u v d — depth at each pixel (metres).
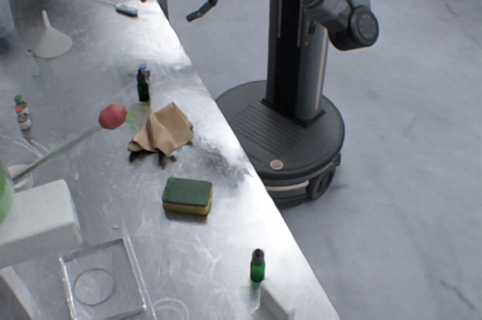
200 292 0.904
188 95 1.285
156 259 0.952
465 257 1.944
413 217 2.087
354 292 1.851
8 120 1.229
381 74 2.768
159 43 1.451
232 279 0.923
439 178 2.237
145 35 1.483
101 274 0.911
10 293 0.768
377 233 2.034
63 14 1.587
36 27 1.537
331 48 2.939
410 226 2.056
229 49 2.928
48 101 1.277
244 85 2.273
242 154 1.141
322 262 1.944
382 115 2.530
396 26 3.126
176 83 1.320
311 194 2.070
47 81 1.337
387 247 1.987
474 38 3.058
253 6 3.277
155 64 1.379
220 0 3.336
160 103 1.264
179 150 1.151
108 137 1.181
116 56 1.410
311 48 1.825
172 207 1.021
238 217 1.021
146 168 1.113
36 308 0.862
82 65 1.384
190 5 3.293
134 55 1.411
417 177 2.242
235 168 1.112
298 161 1.951
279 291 0.832
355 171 2.269
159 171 1.107
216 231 0.997
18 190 1.040
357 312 1.793
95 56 1.413
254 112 2.144
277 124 2.095
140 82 1.225
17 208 0.705
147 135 1.163
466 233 2.025
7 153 1.148
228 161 1.127
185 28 3.093
